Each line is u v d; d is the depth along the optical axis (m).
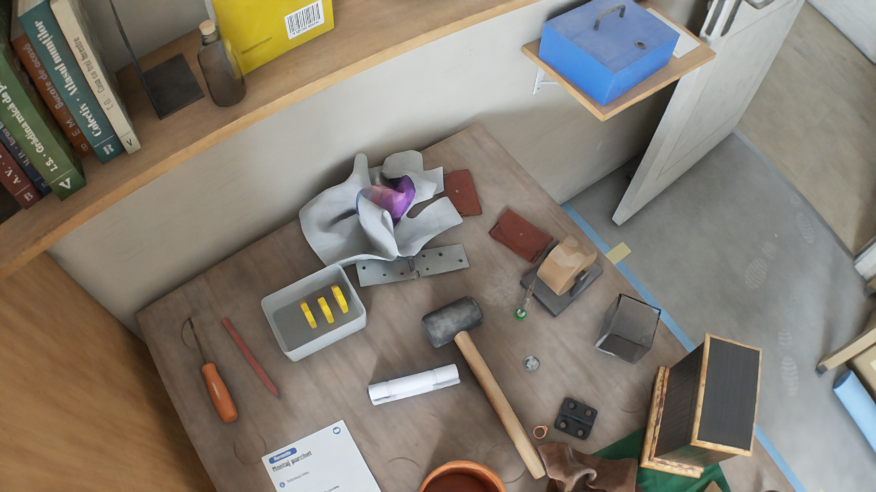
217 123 0.524
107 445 0.558
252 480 0.767
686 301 1.772
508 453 0.804
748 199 2.009
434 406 0.841
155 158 0.501
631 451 0.800
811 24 2.823
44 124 0.398
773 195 2.027
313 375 0.861
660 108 1.865
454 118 1.136
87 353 0.666
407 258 0.961
